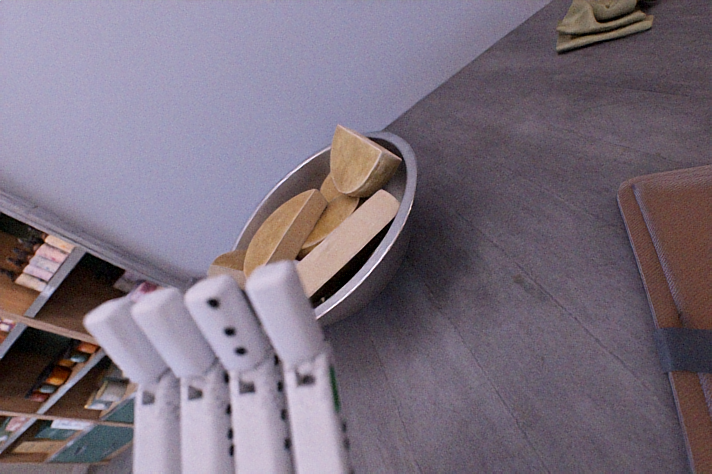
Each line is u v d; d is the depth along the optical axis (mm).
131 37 347
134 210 516
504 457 158
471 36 475
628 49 284
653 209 170
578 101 288
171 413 77
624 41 295
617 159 223
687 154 188
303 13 389
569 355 169
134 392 1192
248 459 67
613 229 195
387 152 231
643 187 181
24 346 1167
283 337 68
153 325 67
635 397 137
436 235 306
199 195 539
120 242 551
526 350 187
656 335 140
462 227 290
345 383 263
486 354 203
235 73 418
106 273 1059
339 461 64
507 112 353
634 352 148
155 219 543
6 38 305
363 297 225
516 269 227
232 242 640
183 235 588
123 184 477
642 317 155
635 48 278
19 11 293
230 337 68
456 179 339
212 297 63
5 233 825
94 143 419
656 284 151
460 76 497
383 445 207
